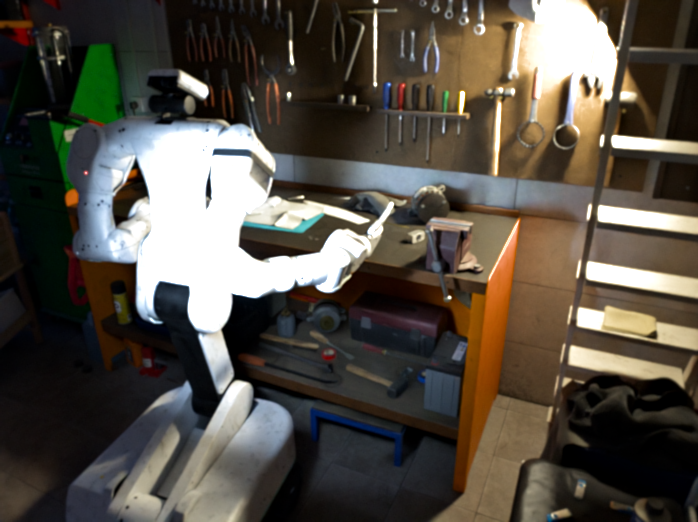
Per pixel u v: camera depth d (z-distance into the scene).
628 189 1.830
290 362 2.207
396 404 1.958
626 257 1.952
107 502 1.450
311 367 2.173
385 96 2.037
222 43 2.286
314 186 2.397
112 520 1.410
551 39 1.759
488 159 2.002
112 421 2.276
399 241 1.854
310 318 2.398
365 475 1.994
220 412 1.618
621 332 1.667
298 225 2.000
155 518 1.390
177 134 1.298
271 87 2.284
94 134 1.353
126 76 2.658
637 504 1.146
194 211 1.391
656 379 1.505
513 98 1.881
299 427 2.236
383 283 2.444
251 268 1.211
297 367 2.174
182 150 1.302
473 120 1.971
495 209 2.077
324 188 2.378
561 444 1.408
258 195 1.264
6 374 2.585
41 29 2.460
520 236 2.098
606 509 1.253
